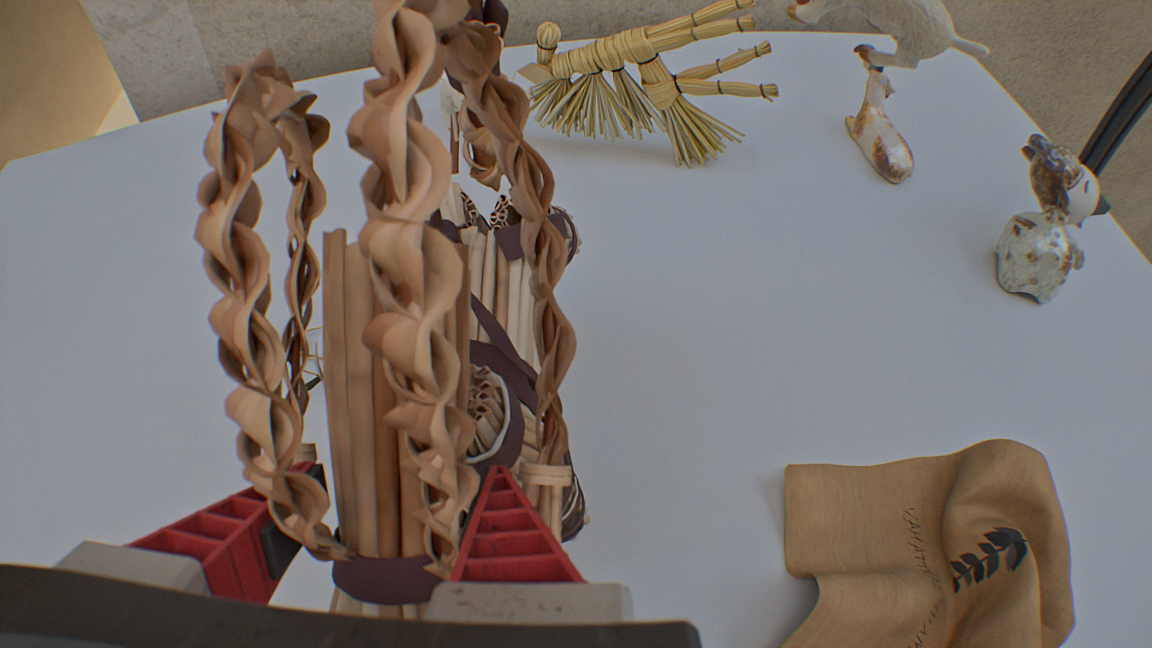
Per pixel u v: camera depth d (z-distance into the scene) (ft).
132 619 0.208
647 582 1.103
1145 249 4.024
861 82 2.015
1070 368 1.328
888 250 1.555
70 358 1.399
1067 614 0.923
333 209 1.673
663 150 1.780
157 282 1.543
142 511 1.164
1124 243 1.584
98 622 0.203
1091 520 1.098
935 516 1.131
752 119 1.869
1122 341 1.369
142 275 1.561
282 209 1.683
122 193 1.781
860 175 1.724
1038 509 0.977
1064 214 1.325
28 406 1.311
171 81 2.058
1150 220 3.713
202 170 1.813
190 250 1.607
